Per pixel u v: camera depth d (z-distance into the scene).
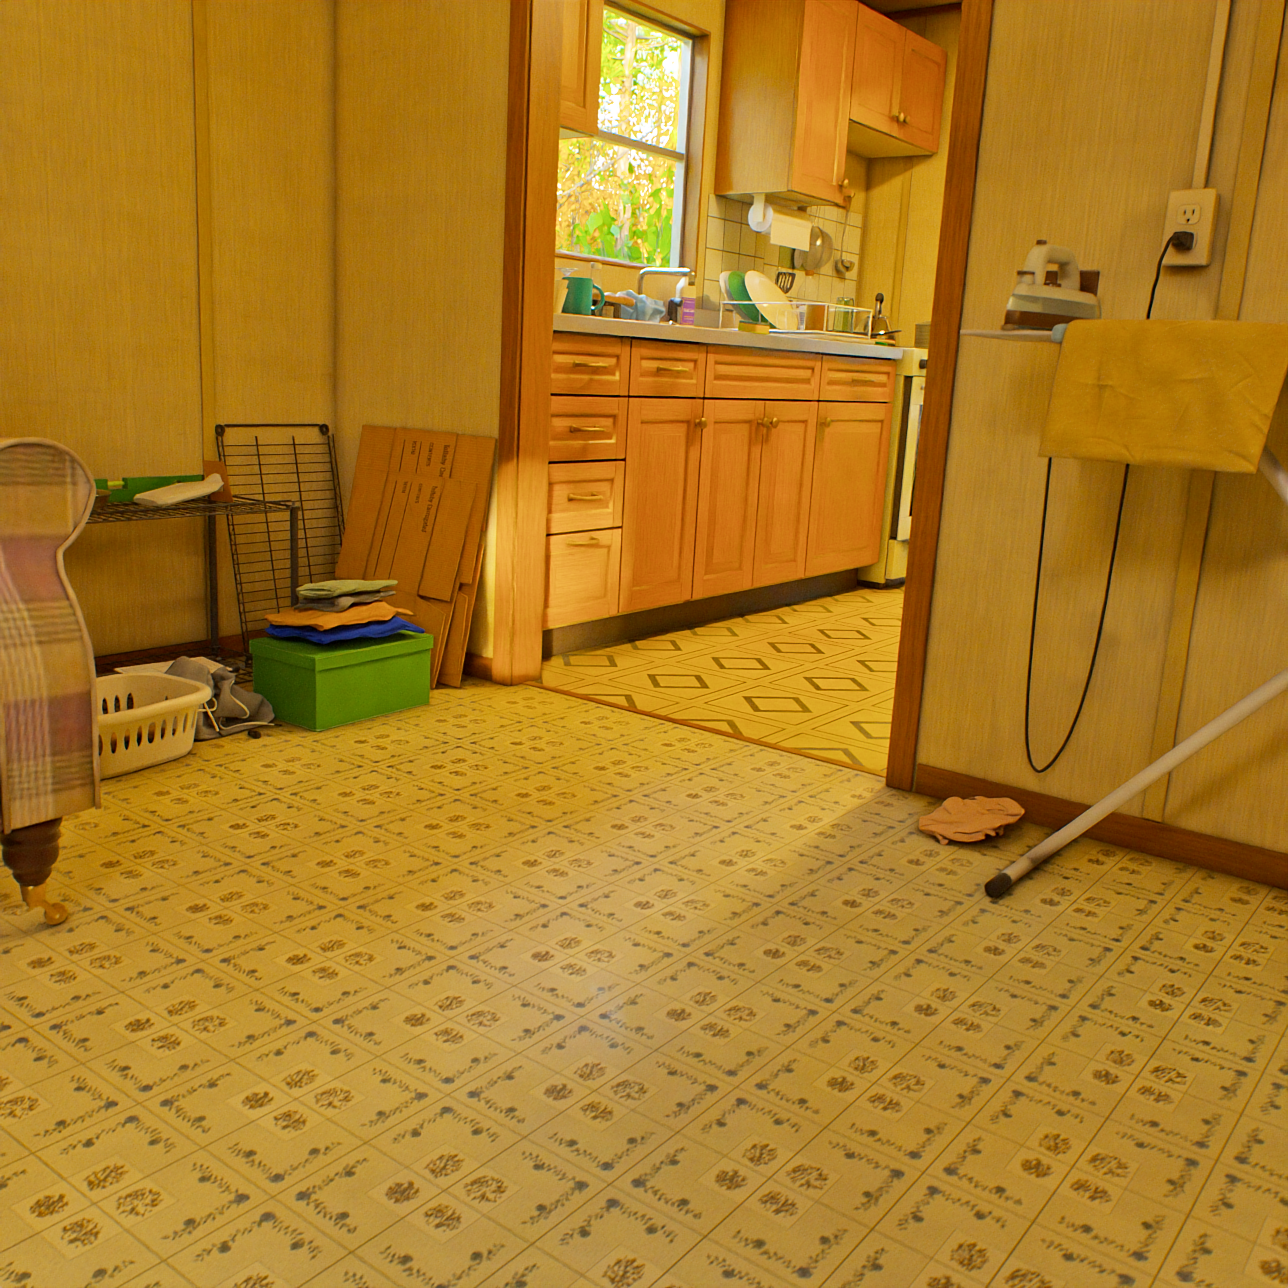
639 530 3.513
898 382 4.612
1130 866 2.120
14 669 1.570
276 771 2.373
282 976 1.598
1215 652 2.073
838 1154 1.291
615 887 1.925
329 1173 1.219
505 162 2.862
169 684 2.504
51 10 2.595
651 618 3.767
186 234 2.922
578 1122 1.323
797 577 4.265
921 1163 1.283
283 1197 1.181
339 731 2.645
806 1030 1.533
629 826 2.184
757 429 3.902
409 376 3.155
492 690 3.038
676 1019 1.543
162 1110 1.306
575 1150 1.275
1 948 1.633
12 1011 1.482
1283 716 2.023
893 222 5.350
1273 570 2.002
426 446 3.131
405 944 1.703
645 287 4.311
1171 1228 1.203
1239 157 1.943
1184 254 1.979
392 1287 1.075
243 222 3.035
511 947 1.710
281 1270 1.088
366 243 3.182
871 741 2.775
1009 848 2.174
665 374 3.484
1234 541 2.031
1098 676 2.197
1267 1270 1.152
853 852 2.118
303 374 3.250
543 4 2.775
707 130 4.437
